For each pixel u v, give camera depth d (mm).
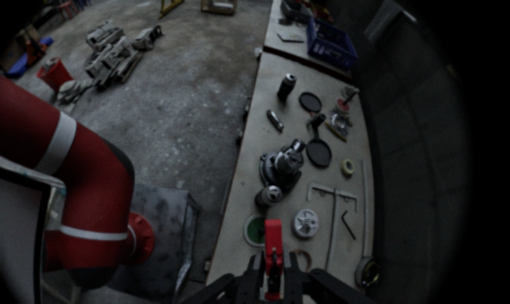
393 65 440
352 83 745
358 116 599
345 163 485
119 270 484
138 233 492
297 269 108
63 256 183
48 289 706
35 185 164
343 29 837
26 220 142
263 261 146
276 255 128
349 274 378
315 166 492
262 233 371
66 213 202
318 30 799
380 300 304
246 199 441
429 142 294
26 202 146
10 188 120
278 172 419
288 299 75
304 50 735
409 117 377
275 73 629
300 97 573
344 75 703
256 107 552
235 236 405
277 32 780
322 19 883
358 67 690
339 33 753
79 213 205
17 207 129
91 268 193
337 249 405
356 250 405
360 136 559
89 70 1224
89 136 221
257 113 543
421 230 271
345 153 522
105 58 1244
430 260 210
